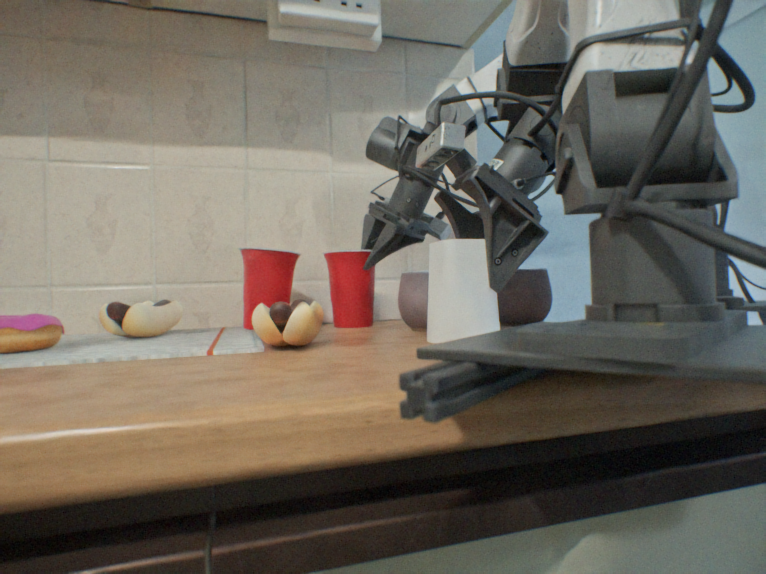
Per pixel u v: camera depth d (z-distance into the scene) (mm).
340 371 346
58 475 220
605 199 260
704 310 241
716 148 267
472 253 499
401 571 292
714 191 255
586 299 1044
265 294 704
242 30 841
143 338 631
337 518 266
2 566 228
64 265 755
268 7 691
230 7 804
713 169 268
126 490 229
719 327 239
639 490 312
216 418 242
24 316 507
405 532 266
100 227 771
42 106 751
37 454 218
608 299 265
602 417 306
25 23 747
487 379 251
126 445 228
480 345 256
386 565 289
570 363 207
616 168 273
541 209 1016
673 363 185
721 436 385
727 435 387
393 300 909
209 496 279
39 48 752
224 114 829
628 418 312
